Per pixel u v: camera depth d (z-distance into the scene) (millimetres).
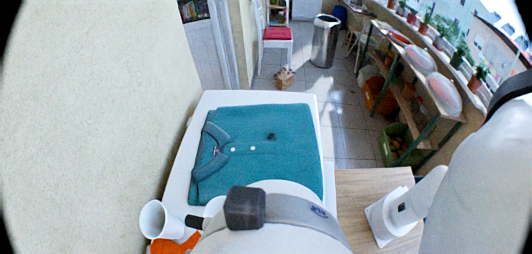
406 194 301
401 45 1090
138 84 366
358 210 438
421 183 252
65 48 122
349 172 509
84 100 199
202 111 597
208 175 442
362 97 1855
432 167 981
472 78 470
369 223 409
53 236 89
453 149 743
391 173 492
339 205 453
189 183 442
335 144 1500
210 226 60
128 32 286
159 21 394
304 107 558
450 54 716
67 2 84
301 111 550
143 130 407
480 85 419
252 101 612
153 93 437
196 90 717
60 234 108
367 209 431
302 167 441
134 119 367
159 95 468
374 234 386
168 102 521
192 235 359
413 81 1218
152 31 376
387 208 360
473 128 537
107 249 229
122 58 290
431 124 740
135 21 298
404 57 972
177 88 567
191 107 688
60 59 117
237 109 562
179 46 534
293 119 537
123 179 326
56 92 123
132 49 317
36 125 82
